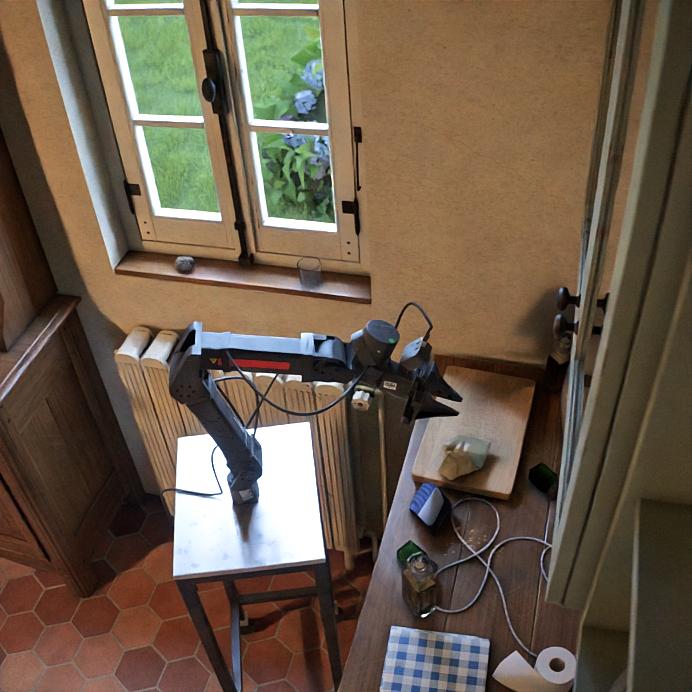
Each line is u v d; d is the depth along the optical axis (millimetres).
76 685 2246
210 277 2000
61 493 2253
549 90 1430
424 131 1559
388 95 1526
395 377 1399
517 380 1802
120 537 2647
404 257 1786
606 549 713
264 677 2247
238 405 2077
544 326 1811
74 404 2267
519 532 1525
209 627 1671
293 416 2044
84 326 2250
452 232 1705
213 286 2005
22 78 1715
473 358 1937
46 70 1685
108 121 1849
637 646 550
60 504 2254
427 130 1556
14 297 1984
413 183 1648
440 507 1524
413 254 1773
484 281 1771
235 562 1515
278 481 1658
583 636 798
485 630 1375
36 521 2186
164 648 2331
